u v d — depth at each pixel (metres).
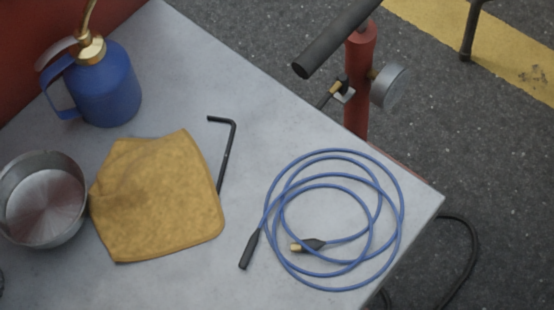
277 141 0.794
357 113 1.143
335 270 0.697
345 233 0.723
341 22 0.943
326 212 0.738
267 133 0.800
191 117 0.815
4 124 0.805
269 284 0.688
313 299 0.678
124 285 0.686
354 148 0.787
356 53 1.021
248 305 0.674
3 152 0.783
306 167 0.773
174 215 0.733
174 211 0.735
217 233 0.722
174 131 0.803
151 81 0.847
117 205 0.719
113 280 0.689
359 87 1.086
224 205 0.744
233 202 0.747
